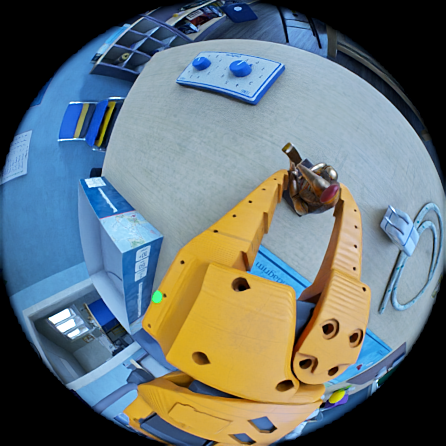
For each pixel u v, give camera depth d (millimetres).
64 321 1292
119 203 262
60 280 1100
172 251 248
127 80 762
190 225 219
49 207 811
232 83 128
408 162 57
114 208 242
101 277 448
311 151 130
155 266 276
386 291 100
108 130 796
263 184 72
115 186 299
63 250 1192
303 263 161
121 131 258
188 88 168
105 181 306
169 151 207
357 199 117
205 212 203
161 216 242
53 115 324
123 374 740
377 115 66
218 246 53
